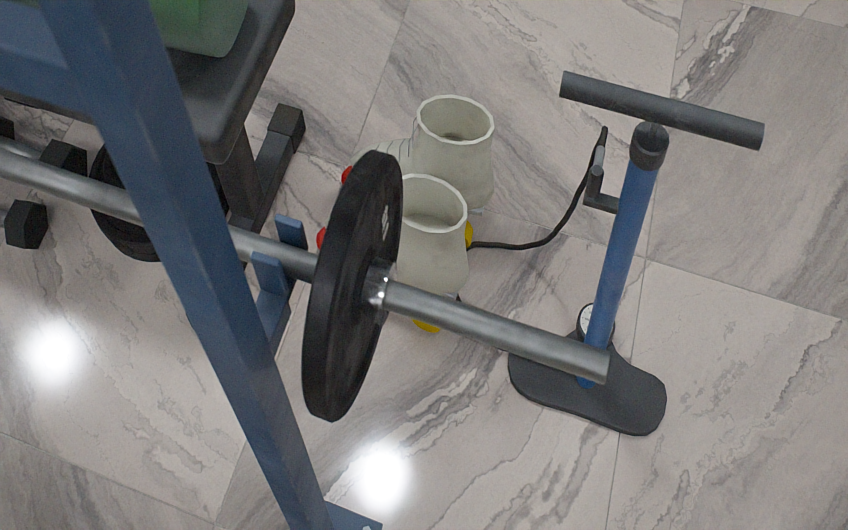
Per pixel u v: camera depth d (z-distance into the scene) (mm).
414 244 1290
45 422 1383
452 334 1438
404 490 1308
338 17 1823
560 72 1725
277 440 841
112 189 843
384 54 1765
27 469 1344
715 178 1581
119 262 1532
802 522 1265
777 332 1421
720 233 1521
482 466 1323
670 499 1288
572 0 1826
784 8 1794
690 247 1509
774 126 1638
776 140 1621
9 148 1603
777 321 1431
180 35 1105
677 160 1605
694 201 1557
